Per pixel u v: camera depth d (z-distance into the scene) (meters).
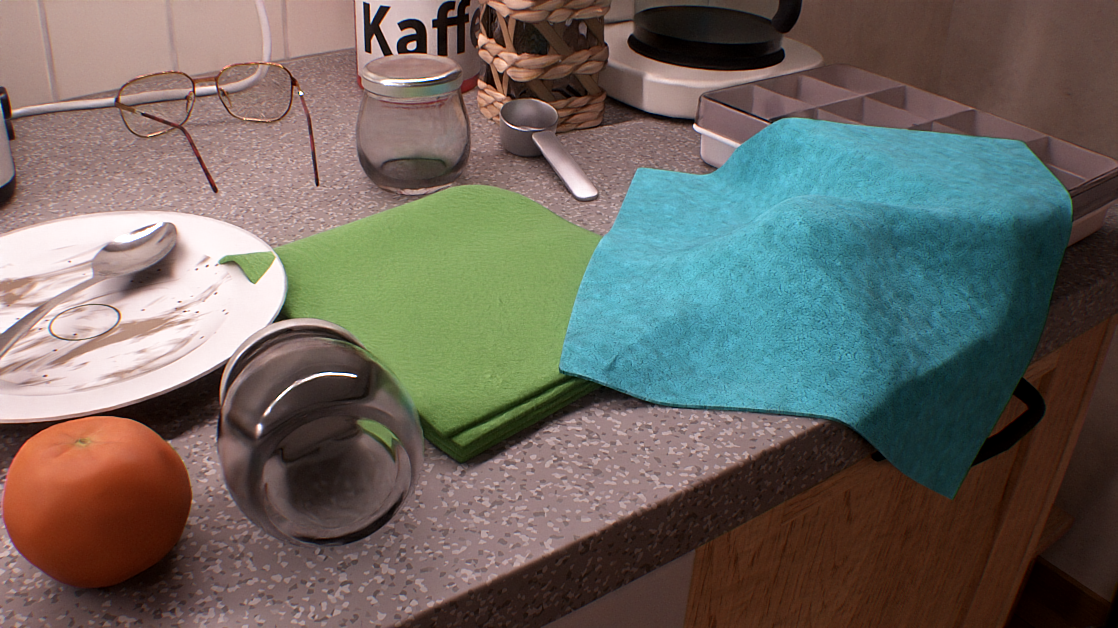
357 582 0.352
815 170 0.603
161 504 0.331
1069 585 1.508
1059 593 1.528
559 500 0.395
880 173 0.573
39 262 0.522
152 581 0.346
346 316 0.490
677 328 0.484
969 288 0.517
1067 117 1.334
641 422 0.441
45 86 0.763
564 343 0.467
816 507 0.580
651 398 0.450
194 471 0.399
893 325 0.487
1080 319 0.581
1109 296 0.596
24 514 0.315
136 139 0.711
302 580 0.351
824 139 0.607
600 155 0.707
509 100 0.729
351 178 0.658
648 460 0.418
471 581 0.355
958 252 0.518
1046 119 1.362
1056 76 1.330
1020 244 0.525
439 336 0.477
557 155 0.665
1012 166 0.586
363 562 0.361
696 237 0.594
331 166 0.674
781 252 0.503
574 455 0.419
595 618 0.449
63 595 0.337
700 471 0.413
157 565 0.353
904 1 1.360
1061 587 1.522
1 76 0.739
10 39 0.731
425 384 0.440
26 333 0.470
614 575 0.398
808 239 0.499
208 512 0.379
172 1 0.794
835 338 0.475
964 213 0.524
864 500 0.615
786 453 0.436
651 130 0.754
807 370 0.468
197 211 0.608
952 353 0.493
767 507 0.447
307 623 0.334
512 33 0.706
